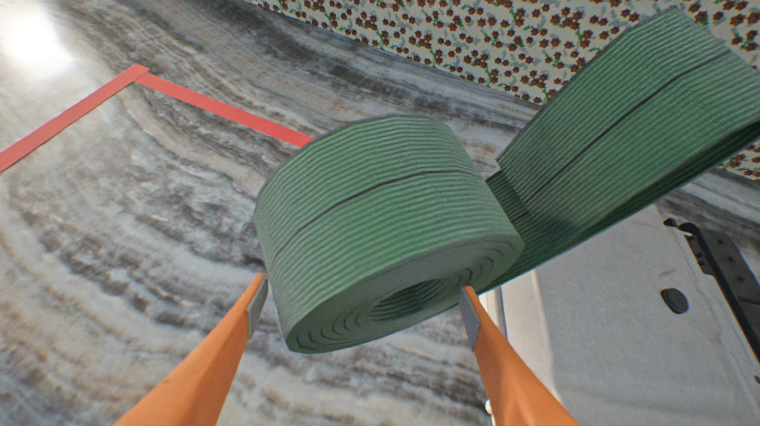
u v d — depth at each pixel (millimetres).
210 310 344
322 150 144
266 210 155
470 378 341
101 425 283
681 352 291
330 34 645
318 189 139
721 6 445
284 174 149
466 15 554
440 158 146
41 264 347
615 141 160
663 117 148
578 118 173
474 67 605
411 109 556
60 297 332
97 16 581
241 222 403
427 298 183
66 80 490
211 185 425
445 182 139
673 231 401
